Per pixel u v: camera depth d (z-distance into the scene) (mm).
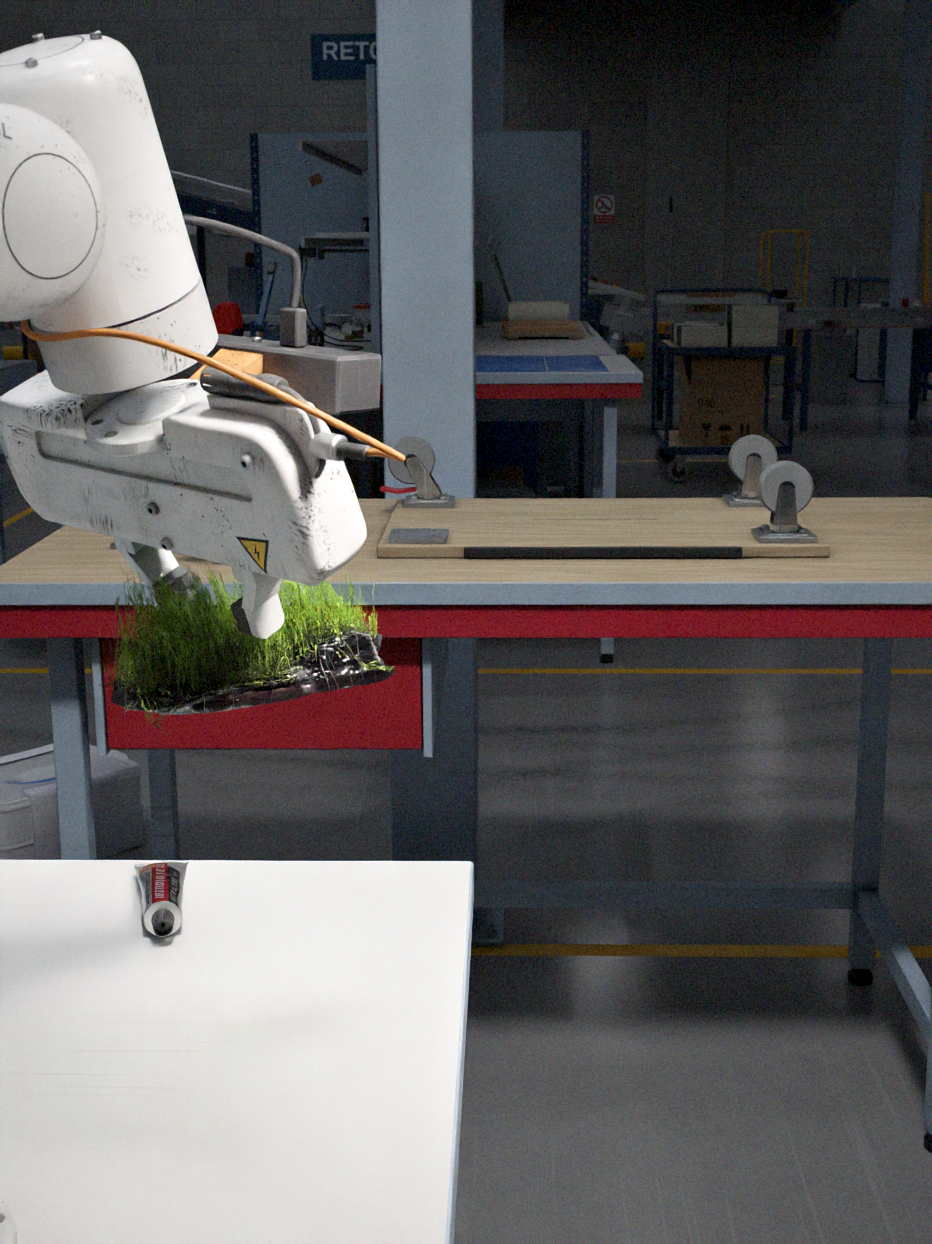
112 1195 717
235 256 16084
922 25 12116
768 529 2257
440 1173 732
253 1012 887
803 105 15607
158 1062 833
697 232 15905
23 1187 723
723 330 8626
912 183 12377
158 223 658
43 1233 689
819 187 15776
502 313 7936
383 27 2678
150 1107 790
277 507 674
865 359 14995
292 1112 784
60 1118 780
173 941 978
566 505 2546
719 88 15593
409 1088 806
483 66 9001
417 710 2137
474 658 2921
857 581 2048
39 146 555
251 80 15698
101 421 726
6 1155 749
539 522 2393
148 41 15643
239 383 668
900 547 2274
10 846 3278
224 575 2115
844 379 12852
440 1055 838
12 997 906
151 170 652
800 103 15604
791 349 8549
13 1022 877
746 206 15836
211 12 15566
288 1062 832
